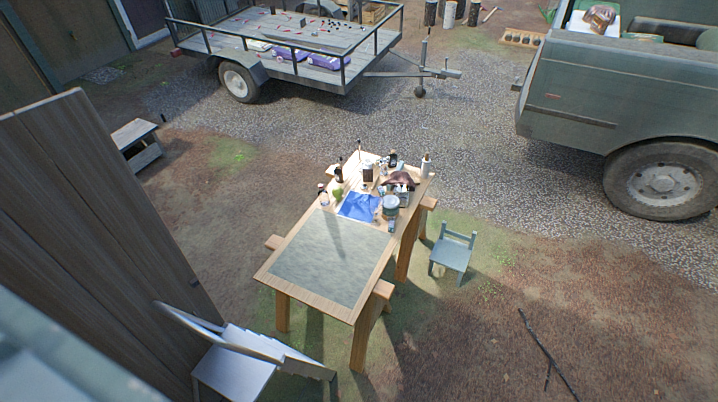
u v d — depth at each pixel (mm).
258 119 4265
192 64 5287
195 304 1571
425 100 4490
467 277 2740
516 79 3770
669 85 2394
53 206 979
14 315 265
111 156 1034
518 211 3191
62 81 4927
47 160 921
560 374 2231
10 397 209
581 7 3459
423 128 4081
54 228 1005
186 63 5313
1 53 3873
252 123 4210
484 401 2153
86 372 236
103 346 1305
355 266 2033
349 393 2197
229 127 4162
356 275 1992
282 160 3735
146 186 3501
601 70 2516
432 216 3169
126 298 1288
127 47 5555
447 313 2542
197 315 1570
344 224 2247
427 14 5974
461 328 2465
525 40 5468
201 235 3068
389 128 4092
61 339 252
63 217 1010
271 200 3340
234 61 4143
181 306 1512
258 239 3027
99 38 5172
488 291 2655
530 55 5292
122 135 3484
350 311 1846
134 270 1261
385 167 2491
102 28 5164
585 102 2683
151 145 3627
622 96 2551
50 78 4315
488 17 6283
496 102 4429
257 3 7054
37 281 1034
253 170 3635
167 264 1358
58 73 4856
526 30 5921
